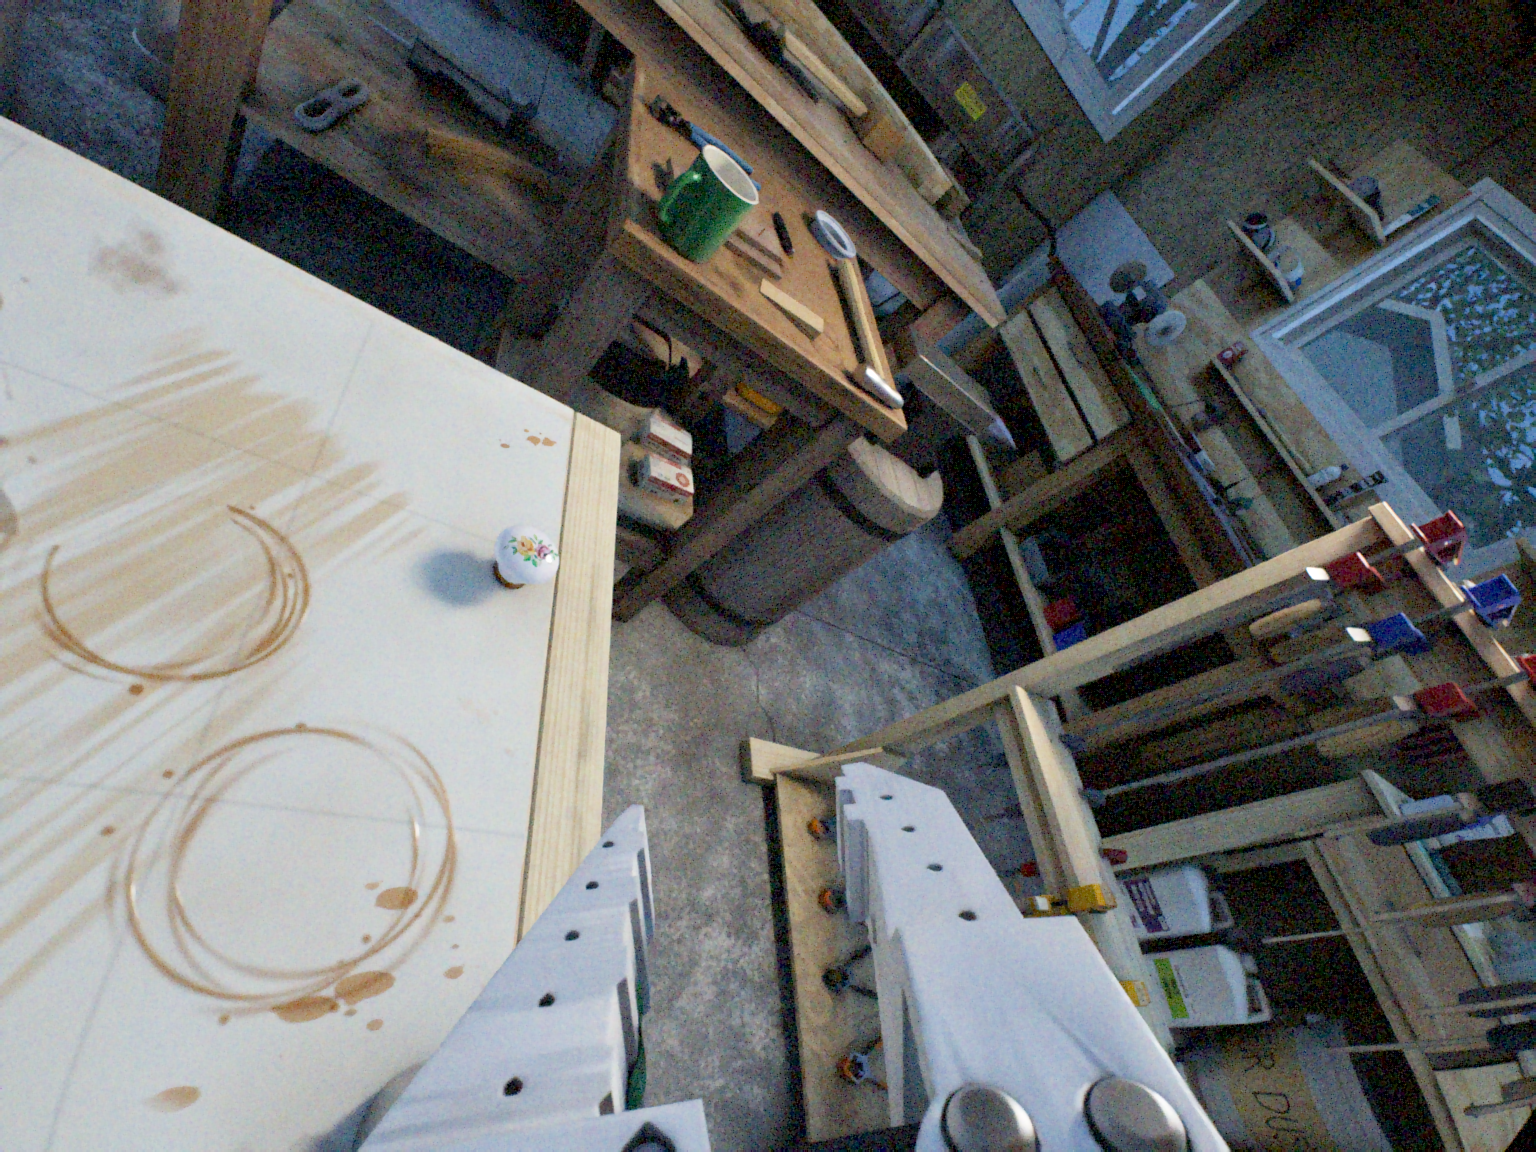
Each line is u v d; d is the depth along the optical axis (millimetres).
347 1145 216
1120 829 2536
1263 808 1749
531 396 442
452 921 267
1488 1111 626
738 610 1534
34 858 201
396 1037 238
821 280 1070
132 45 1262
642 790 1294
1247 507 2337
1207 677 1956
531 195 1538
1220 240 2997
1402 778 1998
